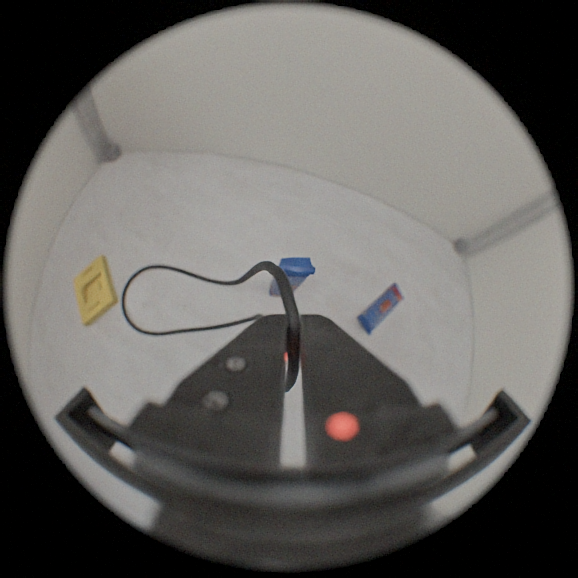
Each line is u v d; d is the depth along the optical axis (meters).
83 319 0.200
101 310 0.217
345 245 0.359
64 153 0.146
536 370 0.143
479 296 0.401
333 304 0.321
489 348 0.324
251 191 0.348
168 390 0.229
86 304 0.207
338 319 0.316
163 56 0.103
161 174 0.319
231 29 0.085
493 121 0.103
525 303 0.228
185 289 0.276
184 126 0.278
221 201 0.329
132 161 0.313
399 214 0.429
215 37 0.095
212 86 0.195
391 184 0.366
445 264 0.429
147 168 0.316
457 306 0.402
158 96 0.189
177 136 0.302
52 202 0.176
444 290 0.401
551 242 0.135
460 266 0.452
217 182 0.339
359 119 0.240
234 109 0.250
